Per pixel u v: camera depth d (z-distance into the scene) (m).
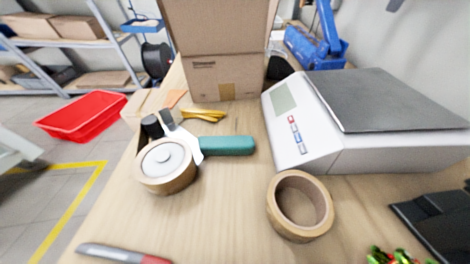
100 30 1.776
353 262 0.235
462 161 0.347
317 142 0.288
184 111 0.444
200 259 0.238
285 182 0.290
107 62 2.286
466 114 0.376
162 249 0.247
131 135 1.640
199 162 0.349
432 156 0.282
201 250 0.245
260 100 0.504
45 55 2.208
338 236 0.255
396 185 0.311
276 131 0.361
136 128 1.591
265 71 0.637
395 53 0.506
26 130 1.716
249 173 0.329
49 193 1.259
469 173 0.330
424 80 0.439
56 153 1.508
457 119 0.279
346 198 0.294
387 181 0.316
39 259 1.002
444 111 0.293
